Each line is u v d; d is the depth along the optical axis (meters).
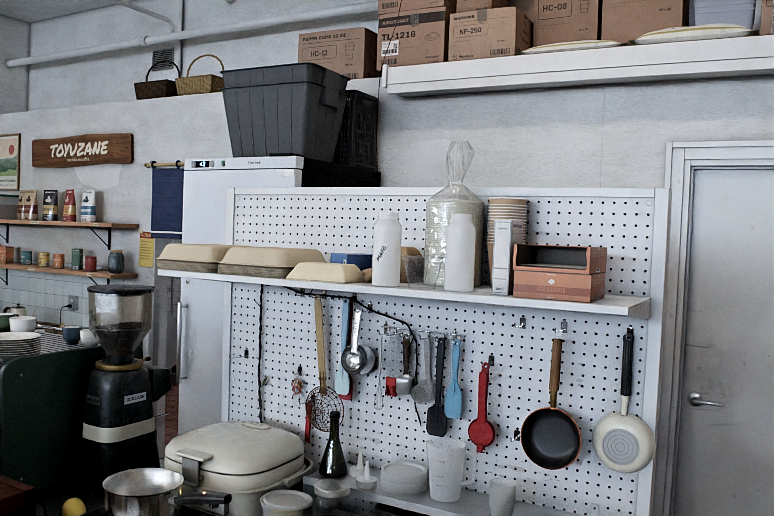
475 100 3.514
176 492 1.575
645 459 1.519
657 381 1.529
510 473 1.707
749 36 2.735
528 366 1.680
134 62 5.675
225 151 4.331
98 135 4.872
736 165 2.941
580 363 1.618
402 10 3.563
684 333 3.083
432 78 3.421
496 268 1.451
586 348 1.611
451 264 1.495
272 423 2.067
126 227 4.628
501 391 1.715
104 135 4.841
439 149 3.617
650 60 2.922
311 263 1.657
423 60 3.512
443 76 3.392
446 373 1.787
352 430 1.930
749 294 2.980
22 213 5.153
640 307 1.402
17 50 6.263
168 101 4.566
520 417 1.692
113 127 4.835
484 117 3.493
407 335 1.808
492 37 3.322
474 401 1.750
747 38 2.736
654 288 1.529
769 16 2.858
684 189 3.040
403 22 3.560
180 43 5.372
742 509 3.005
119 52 5.762
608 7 3.288
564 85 3.265
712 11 3.064
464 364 1.762
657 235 1.524
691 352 3.101
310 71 3.204
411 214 1.827
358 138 3.594
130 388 1.996
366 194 1.887
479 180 3.513
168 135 4.571
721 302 3.036
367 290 1.547
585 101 3.245
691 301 3.097
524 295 1.400
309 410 1.928
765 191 2.941
